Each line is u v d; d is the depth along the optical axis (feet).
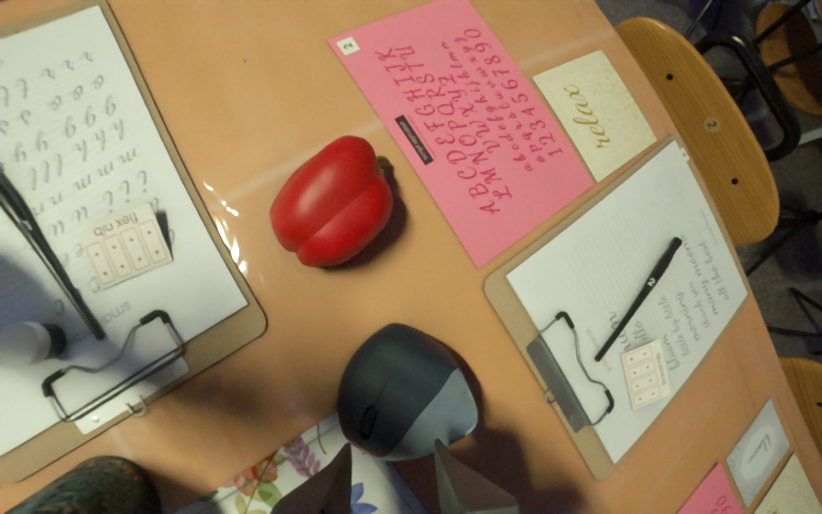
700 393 1.315
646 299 1.255
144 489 0.790
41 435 0.780
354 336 1.022
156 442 0.863
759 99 5.701
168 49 0.975
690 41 5.337
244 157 1.002
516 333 1.123
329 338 1.006
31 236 0.793
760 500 1.362
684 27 5.350
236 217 0.981
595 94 1.322
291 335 0.983
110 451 0.829
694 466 1.276
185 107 0.974
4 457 0.753
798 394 1.699
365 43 1.121
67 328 0.821
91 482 0.680
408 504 0.995
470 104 1.181
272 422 0.945
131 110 0.917
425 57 1.164
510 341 1.128
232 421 0.920
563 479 1.124
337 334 1.012
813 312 5.437
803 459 1.464
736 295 1.403
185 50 0.988
